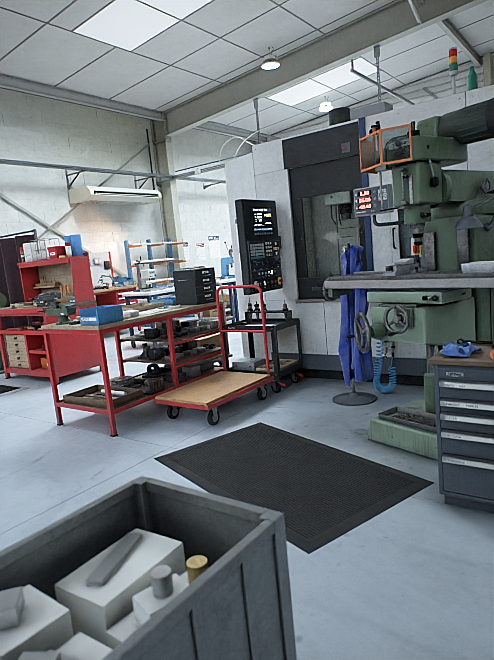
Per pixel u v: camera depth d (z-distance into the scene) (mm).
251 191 4978
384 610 1768
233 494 2716
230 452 3301
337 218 5317
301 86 10830
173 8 7041
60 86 8881
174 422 4060
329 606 1814
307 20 8002
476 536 2146
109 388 3815
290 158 4625
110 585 1166
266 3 7304
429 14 7650
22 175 8819
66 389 5568
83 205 9833
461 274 2642
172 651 914
